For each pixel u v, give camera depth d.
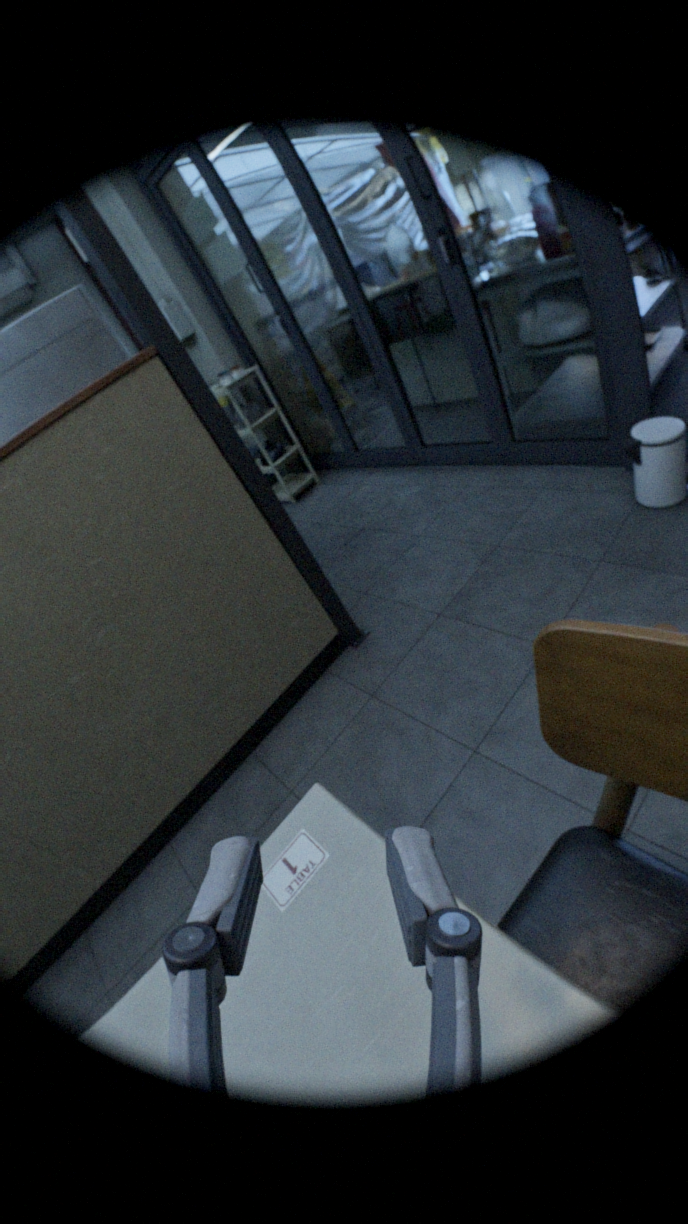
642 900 0.429
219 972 0.085
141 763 1.252
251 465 1.236
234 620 1.334
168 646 1.223
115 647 1.131
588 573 1.389
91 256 0.878
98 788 1.184
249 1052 0.265
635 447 1.335
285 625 1.459
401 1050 0.234
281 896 0.348
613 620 1.221
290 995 0.287
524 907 0.489
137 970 1.085
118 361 1.031
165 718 1.268
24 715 1.022
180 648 1.247
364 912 0.311
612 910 0.437
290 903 0.340
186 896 1.203
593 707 0.369
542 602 1.395
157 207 2.207
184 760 1.340
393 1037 0.242
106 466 1.014
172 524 1.149
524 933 0.465
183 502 1.153
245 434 2.733
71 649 1.062
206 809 1.413
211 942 0.084
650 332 2.171
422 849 0.113
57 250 3.082
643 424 1.359
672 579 1.216
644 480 1.404
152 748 1.263
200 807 1.424
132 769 1.238
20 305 3.015
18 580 0.952
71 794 1.138
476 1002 0.071
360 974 0.280
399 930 0.291
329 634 1.594
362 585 1.926
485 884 0.902
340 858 0.351
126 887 1.312
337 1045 0.250
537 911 0.475
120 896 1.299
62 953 1.210
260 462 3.004
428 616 1.593
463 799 1.065
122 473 1.041
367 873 0.332
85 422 0.960
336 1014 0.266
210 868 0.111
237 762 1.476
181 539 1.174
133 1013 0.317
